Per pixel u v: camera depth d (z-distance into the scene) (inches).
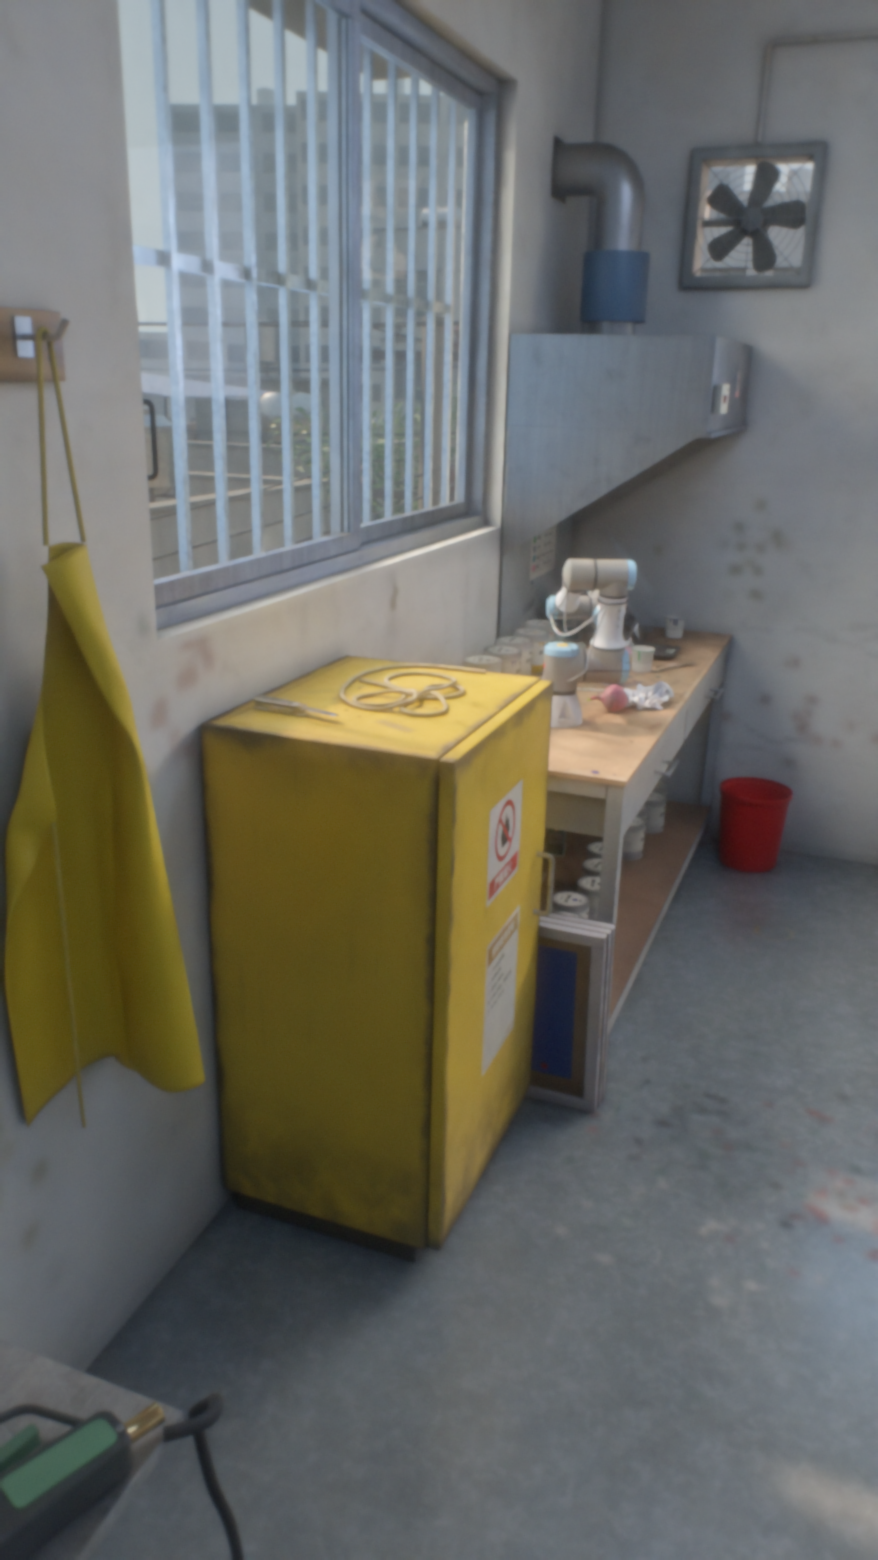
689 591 163.85
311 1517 68.99
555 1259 89.75
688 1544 67.93
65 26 59.04
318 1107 86.72
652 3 143.34
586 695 128.60
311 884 80.60
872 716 159.68
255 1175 91.42
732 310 150.60
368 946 80.39
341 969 81.90
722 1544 67.98
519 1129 105.24
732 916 148.58
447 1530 68.41
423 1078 82.14
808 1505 70.48
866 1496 71.14
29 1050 67.71
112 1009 73.03
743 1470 72.65
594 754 108.23
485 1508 69.80
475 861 80.85
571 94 138.72
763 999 128.62
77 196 61.64
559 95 134.55
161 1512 69.07
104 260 64.39
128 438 68.65
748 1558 67.20
